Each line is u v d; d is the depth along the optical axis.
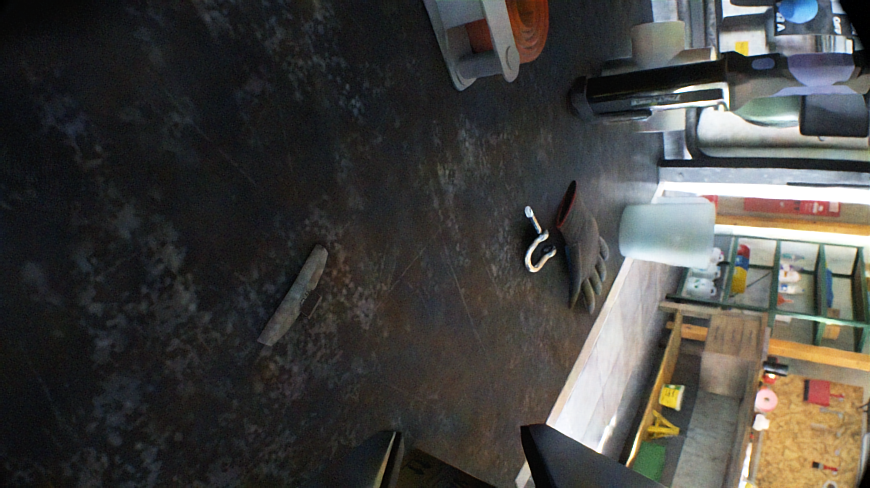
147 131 0.177
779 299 3.786
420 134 0.313
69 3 0.145
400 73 0.290
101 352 0.172
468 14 0.289
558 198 0.513
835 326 3.258
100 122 0.163
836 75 0.329
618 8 0.626
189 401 0.205
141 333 0.185
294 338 0.249
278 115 0.225
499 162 0.401
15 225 0.144
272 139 0.224
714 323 3.460
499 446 0.469
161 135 0.182
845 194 1.110
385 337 0.308
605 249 0.615
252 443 0.234
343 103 0.257
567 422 2.289
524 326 0.481
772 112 0.808
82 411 0.168
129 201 0.176
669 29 0.515
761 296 4.201
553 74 0.469
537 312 0.503
